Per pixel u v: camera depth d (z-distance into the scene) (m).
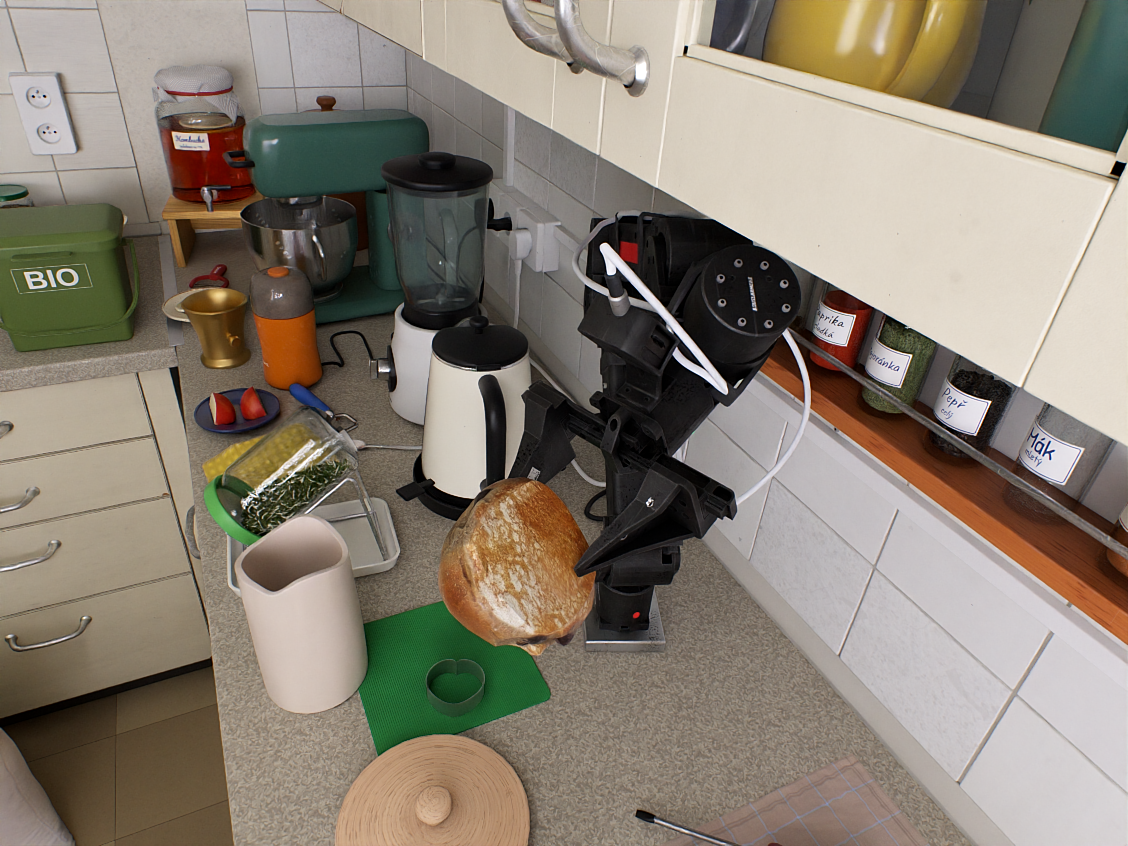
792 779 0.700
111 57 1.534
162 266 1.581
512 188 1.319
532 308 1.360
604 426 0.495
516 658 0.793
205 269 1.586
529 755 0.704
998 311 0.204
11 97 1.494
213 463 1.004
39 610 1.473
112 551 1.474
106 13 1.495
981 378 0.544
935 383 0.617
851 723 0.754
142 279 1.525
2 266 1.169
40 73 1.479
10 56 1.461
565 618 0.437
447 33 0.544
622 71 0.327
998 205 0.198
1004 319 0.203
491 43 0.477
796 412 0.756
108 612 1.542
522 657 0.794
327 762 0.685
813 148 0.252
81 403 1.301
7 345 1.272
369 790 0.650
